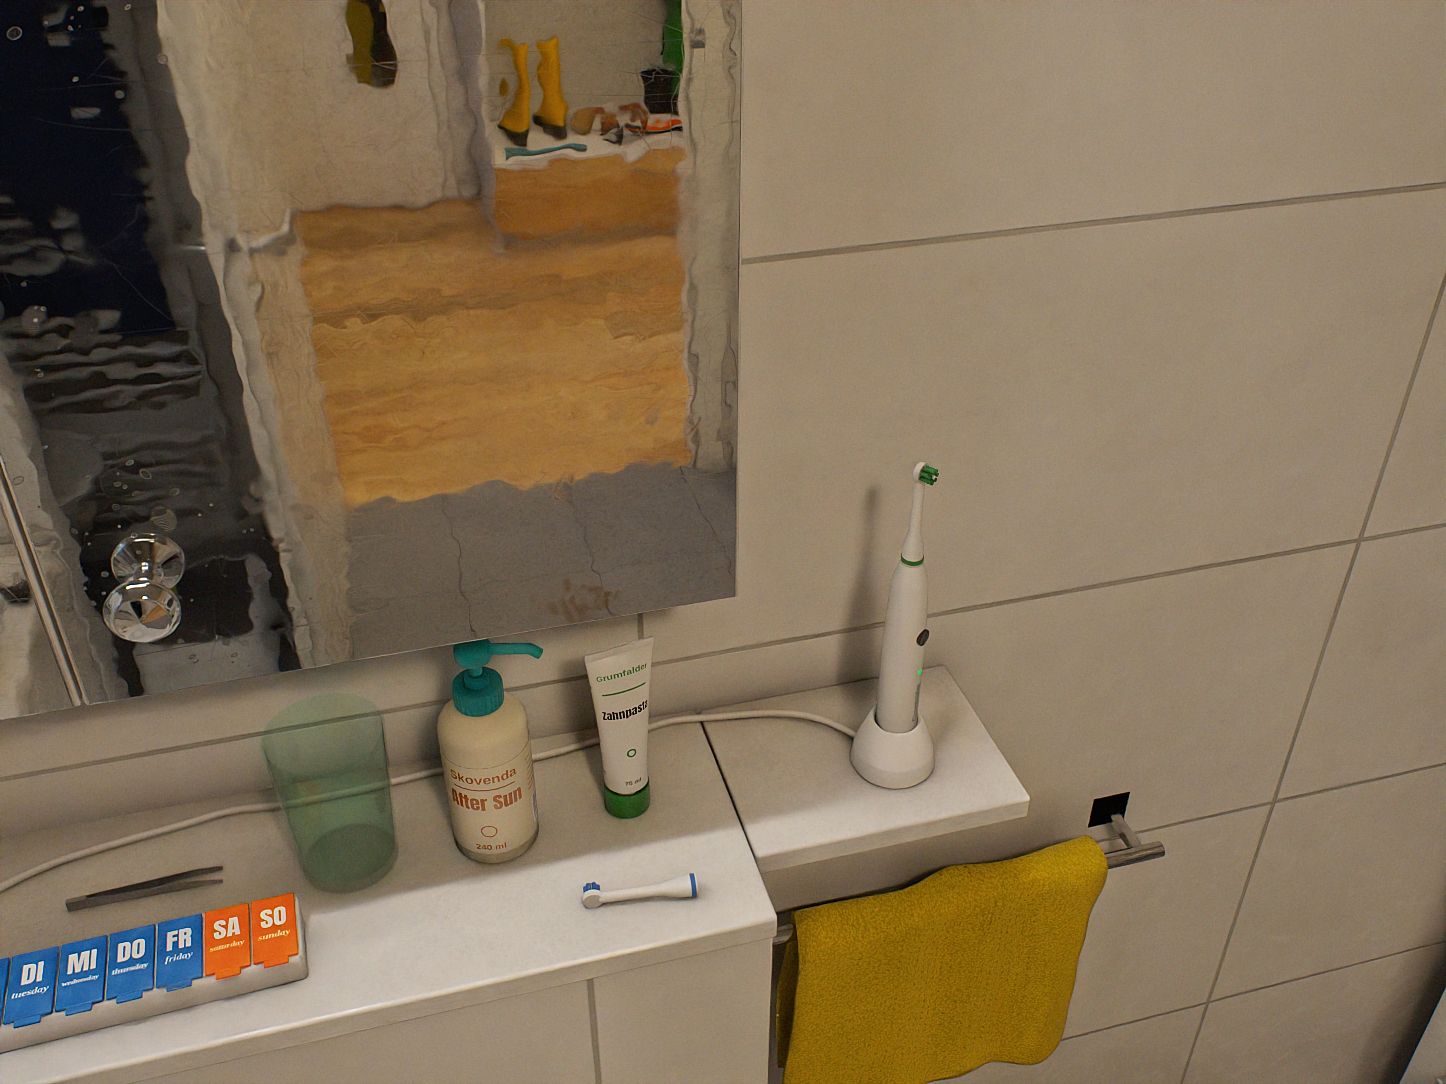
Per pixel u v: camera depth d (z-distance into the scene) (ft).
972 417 3.031
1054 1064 4.680
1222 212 2.909
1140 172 2.798
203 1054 2.530
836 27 2.456
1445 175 3.017
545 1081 2.904
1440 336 3.283
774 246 2.664
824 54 2.478
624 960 2.712
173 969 2.561
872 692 3.347
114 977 2.546
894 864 3.834
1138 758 3.870
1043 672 3.560
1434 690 4.077
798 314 2.764
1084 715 3.701
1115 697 3.695
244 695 2.911
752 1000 2.945
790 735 3.218
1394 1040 5.280
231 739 2.966
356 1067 2.710
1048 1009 4.019
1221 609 3.614
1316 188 2.941
